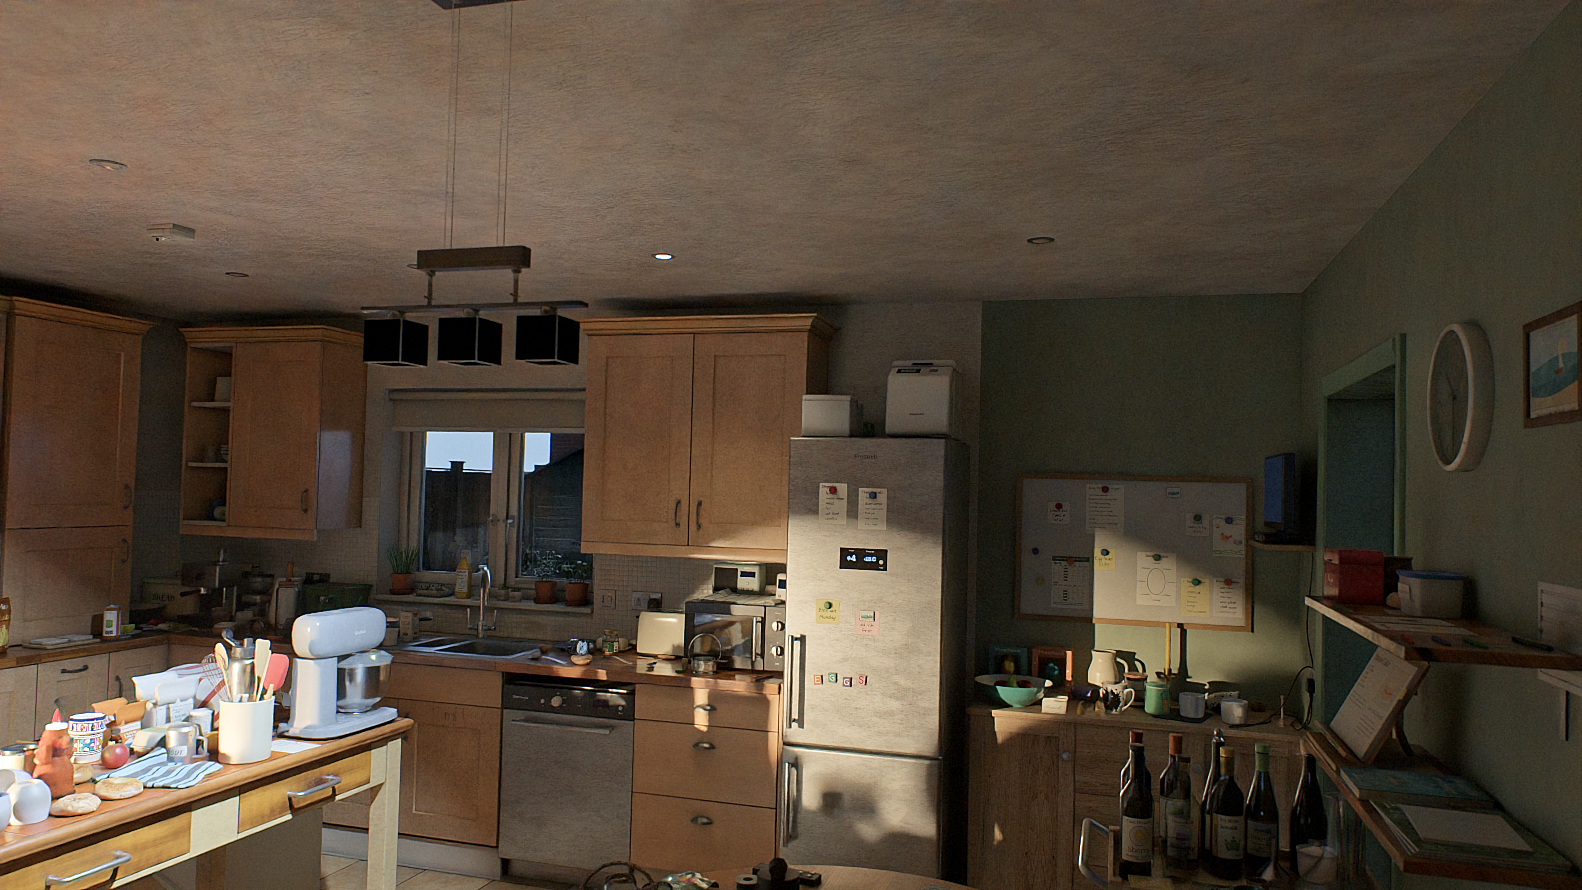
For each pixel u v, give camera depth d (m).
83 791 2.484
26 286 4.692
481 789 4.378
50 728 2.421
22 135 2.566
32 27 1.937
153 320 5.462
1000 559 4.393
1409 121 2.235
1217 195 2.816
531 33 1.908
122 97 2.288
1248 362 4.145
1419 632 1.843
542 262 3.898
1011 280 4.008
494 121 2.380
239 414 5.139
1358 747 2.209
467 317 1.567
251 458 5.117
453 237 3.532
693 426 4.450
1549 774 1.719
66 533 4.646
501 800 4.358
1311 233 3.191
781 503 4.329
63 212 3.325
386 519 5.333
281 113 2.363
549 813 4.293
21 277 4.475
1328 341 3.572
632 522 4.515
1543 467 1.763
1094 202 2.914
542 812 4.302
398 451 5.414
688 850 4.105
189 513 5.252
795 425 4.321
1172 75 2.024
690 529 4.437
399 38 1.944
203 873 3.443
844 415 3.989
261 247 3.763
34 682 4.272
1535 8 1.714
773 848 4.007
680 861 4.113
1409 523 2.558
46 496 4.564
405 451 5.429
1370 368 2.929
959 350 4.475
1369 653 3.512
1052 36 1.865
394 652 4.515
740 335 4.405
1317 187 2.722
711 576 4.756
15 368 4.420
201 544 5.592
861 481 3.890
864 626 3.866
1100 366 4.306
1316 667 3.597
